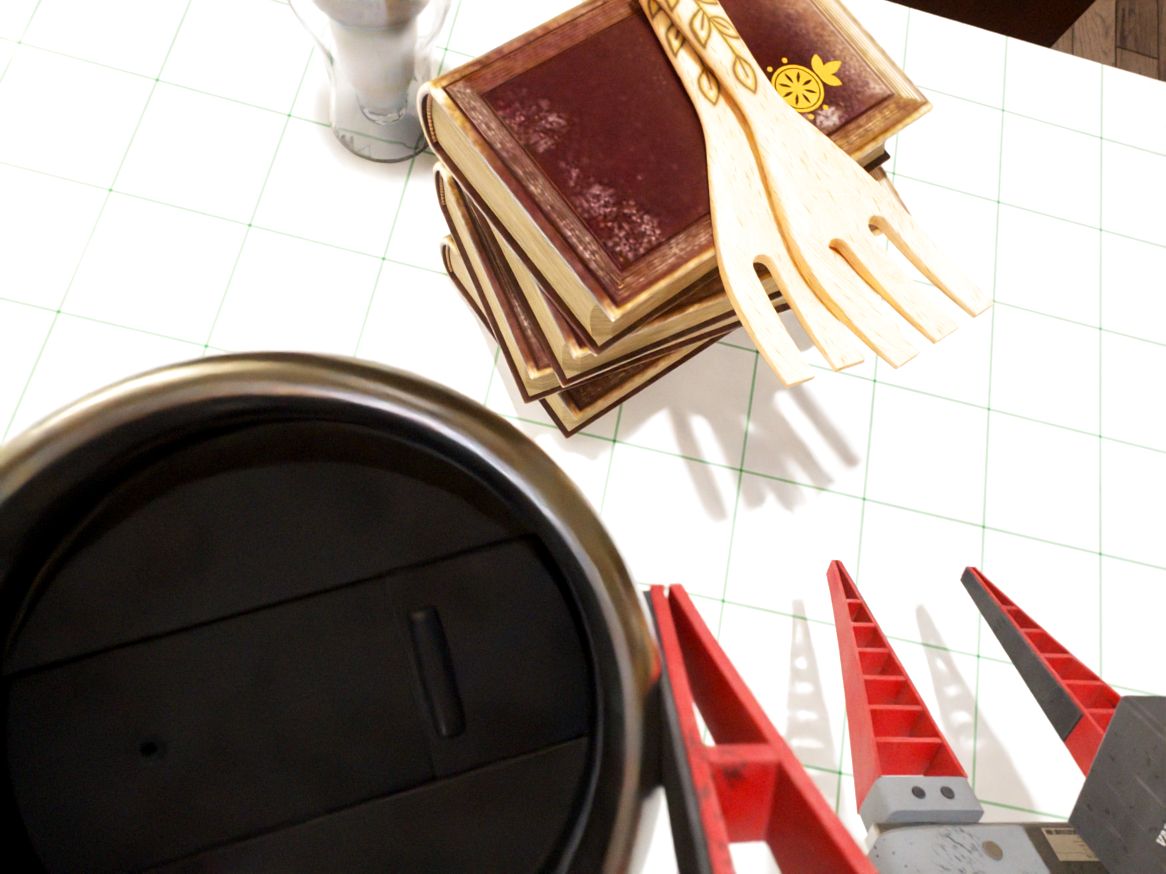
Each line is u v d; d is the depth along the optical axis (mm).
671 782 83
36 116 459
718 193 321
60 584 97
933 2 814
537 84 330
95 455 87
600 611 89
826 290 307
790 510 469
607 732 93
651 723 88
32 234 441
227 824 100
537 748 103
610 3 347
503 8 531
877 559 470
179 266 449
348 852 99
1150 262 561
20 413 415
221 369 85
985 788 444
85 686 99
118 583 98
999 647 467
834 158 324
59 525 94
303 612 102
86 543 98
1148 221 571
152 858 99
